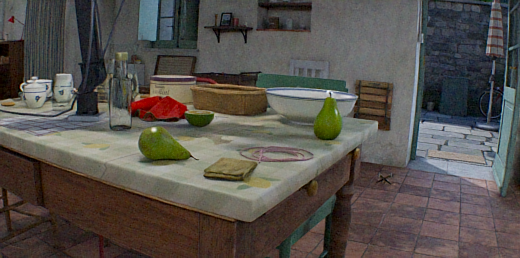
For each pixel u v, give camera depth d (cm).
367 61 374.8
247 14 424.5
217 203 56.3
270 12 439.5
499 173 316.4
